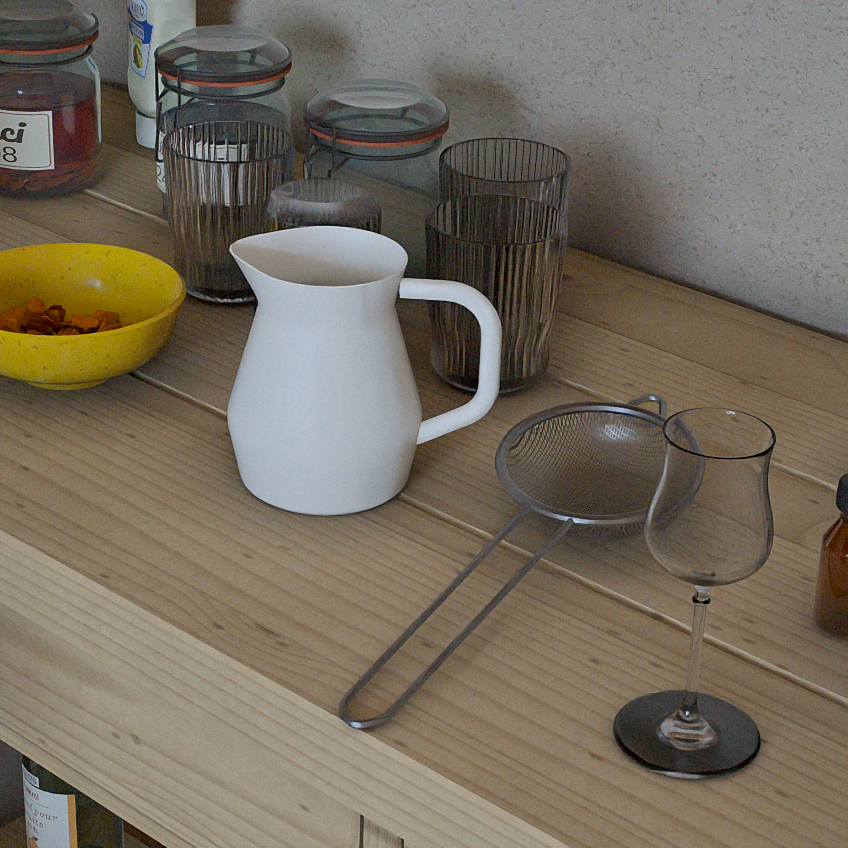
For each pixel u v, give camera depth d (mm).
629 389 1253
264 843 1064
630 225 1429
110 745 1130
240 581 1044
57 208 1482
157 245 1428
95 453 1159
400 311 1343
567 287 1387
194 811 1097
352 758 941
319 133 1315
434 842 921
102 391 1227
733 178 1361
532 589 1047
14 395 1218
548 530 1101
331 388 1072
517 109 1463
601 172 1431
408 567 1062
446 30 1483
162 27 1541
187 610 1019
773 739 940
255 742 987
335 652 991
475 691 966
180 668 1008
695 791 904
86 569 1049
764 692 973
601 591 1052
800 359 1299
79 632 1057
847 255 1321
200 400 1221
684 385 1261
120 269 1285
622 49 1386
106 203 1493
